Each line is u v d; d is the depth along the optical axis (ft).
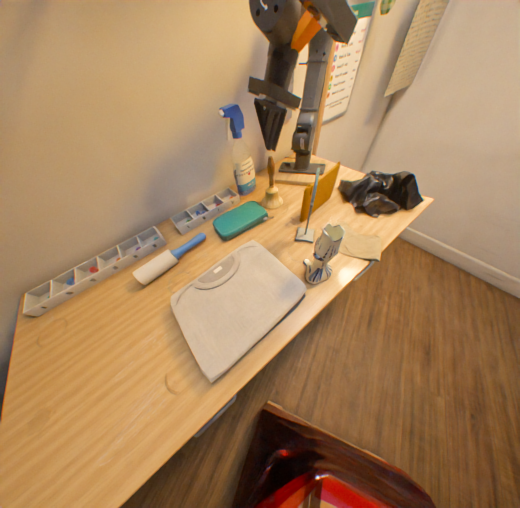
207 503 2.426
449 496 2.241
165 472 2.646
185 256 1.599
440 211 3.750
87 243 1.621
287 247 1.527
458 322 3.394
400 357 3.167
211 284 1.205
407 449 2.513
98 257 1.592
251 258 1.321
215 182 2.068
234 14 1.280
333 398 2.935
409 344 3.270
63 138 1.143
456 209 3.523
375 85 2.790
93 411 0.979
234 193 1.975
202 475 2.586
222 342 0.996
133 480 0.805
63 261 1.590
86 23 0.945
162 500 2.487
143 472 0.817
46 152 1.136
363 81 2.562
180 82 1.328
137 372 1.072
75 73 1.020
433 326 3.401
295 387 3.079
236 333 1.013
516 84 2.310
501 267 3.495
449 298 3.676
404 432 2.615
